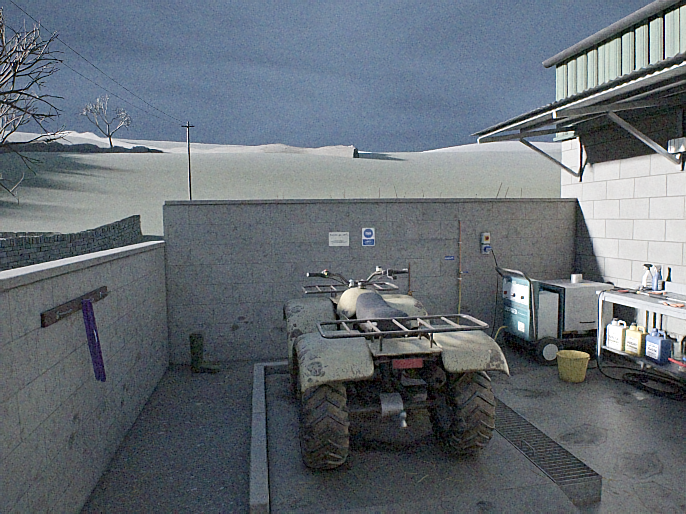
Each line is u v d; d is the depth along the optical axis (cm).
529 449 303.7
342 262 574.9
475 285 606.2
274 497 255.0
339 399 265.5
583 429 365.0
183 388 471.6
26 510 205.7
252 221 553.3
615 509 261.8
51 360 240.3
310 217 564.3
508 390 453.5
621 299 453.6
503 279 574.7
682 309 384.2
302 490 261.6
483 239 596.9
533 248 616.0
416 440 319.8
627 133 527.8
